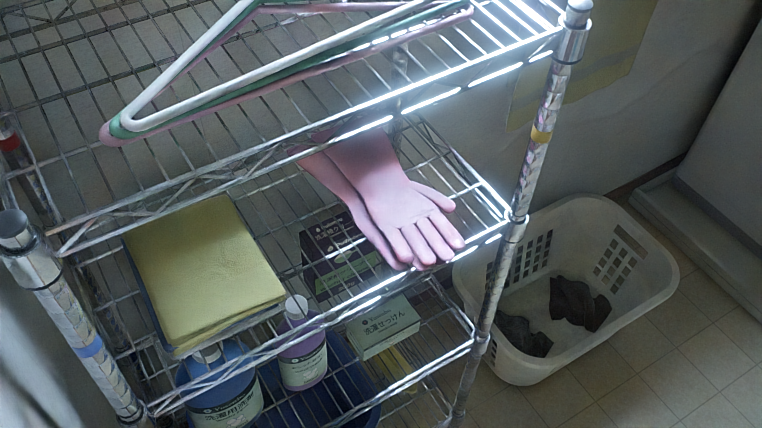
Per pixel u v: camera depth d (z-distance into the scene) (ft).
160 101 3.112
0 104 2.556
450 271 6.138
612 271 6.524
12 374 1.933
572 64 2.444
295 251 4.558
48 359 2.620
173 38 2.921
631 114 5.927
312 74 2.124
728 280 6.332
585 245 6.267
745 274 6.421
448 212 3.187
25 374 2.099
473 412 5.585
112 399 2.364
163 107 3.145
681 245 6.675
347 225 3.926
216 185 3.698
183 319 2.730
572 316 6.087
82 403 2.949
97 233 3.466
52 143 2.955
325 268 3.998
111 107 2.991
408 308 4.071
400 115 2.188
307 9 2.338
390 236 3.053
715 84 6.479
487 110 4.643
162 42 2.905
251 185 3.855
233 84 1.977
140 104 1.919
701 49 5.792
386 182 3.261
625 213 5.848
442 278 6.149
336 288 4.235
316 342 3.546
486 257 5.713
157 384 4.769
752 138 6.014
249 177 2.000
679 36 5.414
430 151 4.610
